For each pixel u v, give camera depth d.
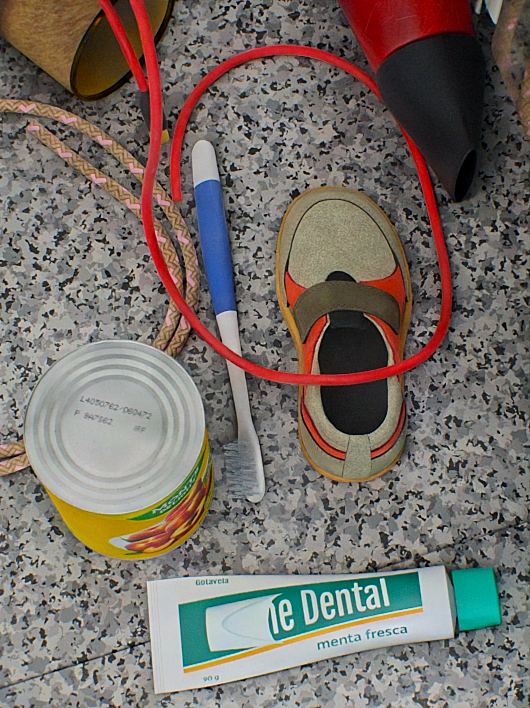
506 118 0.812
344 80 0.820
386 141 0.808
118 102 0.816
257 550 0.741
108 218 0.795
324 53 0.819
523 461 0.754
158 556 0.740
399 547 0.741
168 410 0.658
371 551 0.741
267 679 0.722
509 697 0.719
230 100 0.816
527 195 0.799
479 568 0.714
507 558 0.739
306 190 0.800
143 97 0.770
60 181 0.802
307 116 0.813
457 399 0.764
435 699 0.719
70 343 0.774
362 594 0.705
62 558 0.740
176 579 0.734
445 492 0.750
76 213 0.796
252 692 0.720
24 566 0.739
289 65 0.823
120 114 0.814
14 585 0.736
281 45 0.821
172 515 0.682
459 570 0.713
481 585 0.702
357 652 0.726
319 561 0.739
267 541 0.742
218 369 0.769
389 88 0.766
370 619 0.702
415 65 0.754
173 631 0.725
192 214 0.796
